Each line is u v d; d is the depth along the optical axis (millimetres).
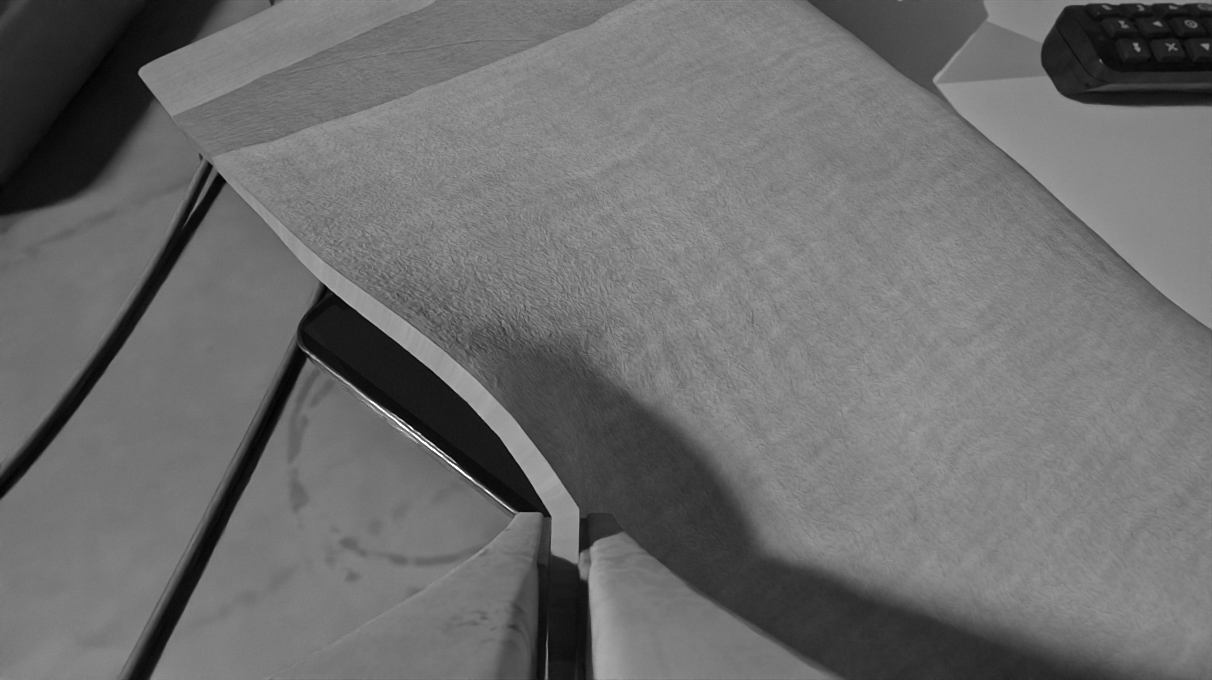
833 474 113
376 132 138
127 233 201
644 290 120
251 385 175
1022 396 121
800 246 133
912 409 119
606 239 124
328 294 180
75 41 223
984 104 242
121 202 207
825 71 165
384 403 163
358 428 169
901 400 120
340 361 169
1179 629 104
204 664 139
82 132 224
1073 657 103
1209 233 211
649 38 169
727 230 132
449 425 160
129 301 184
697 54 165
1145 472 115
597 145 142
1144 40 232
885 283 131
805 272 130
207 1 266
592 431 101
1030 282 134
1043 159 227
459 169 130
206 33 254
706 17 176
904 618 105
